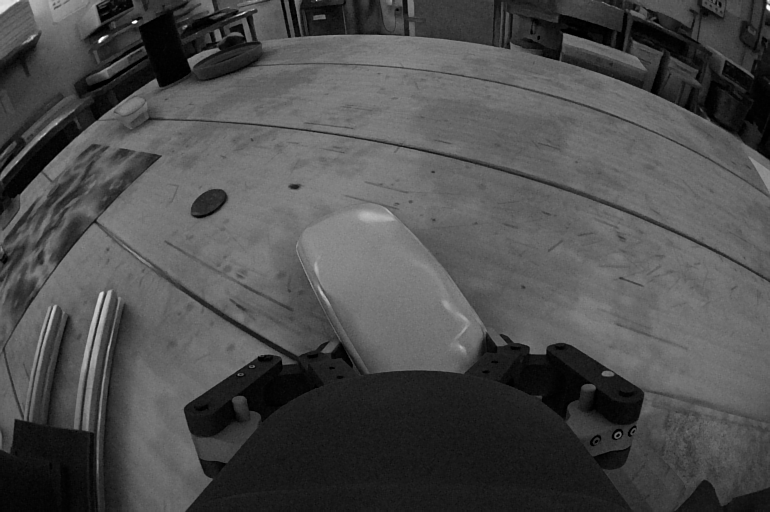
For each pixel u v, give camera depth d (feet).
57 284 0.852
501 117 1.209
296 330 0.697
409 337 0.497
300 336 0.687
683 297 0.632
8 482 0.194
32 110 3.338
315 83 1.583
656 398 0.484
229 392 0.316
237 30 11.523
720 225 0.771
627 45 5.768
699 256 0.704
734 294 0.597
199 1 5.910
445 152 1.065
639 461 0.351
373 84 1.492
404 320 0.513
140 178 1.210
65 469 0.373
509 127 1.156
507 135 1.119
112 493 0.429
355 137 1.176
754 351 0.471
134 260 0.880
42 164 4.041
